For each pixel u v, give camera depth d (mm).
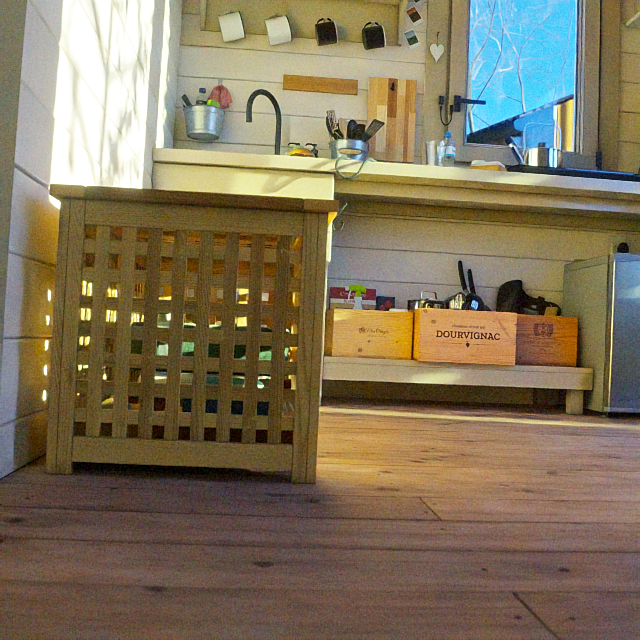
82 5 1529
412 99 3210
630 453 1818
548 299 3272
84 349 1435
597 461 1668
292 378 2038
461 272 3179
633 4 3337
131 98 2153
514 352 2769
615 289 2701
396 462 1542
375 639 620
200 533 927
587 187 2695
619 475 1494
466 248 3246
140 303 1262
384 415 2492
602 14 3303
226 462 1264
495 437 2034
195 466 1260
